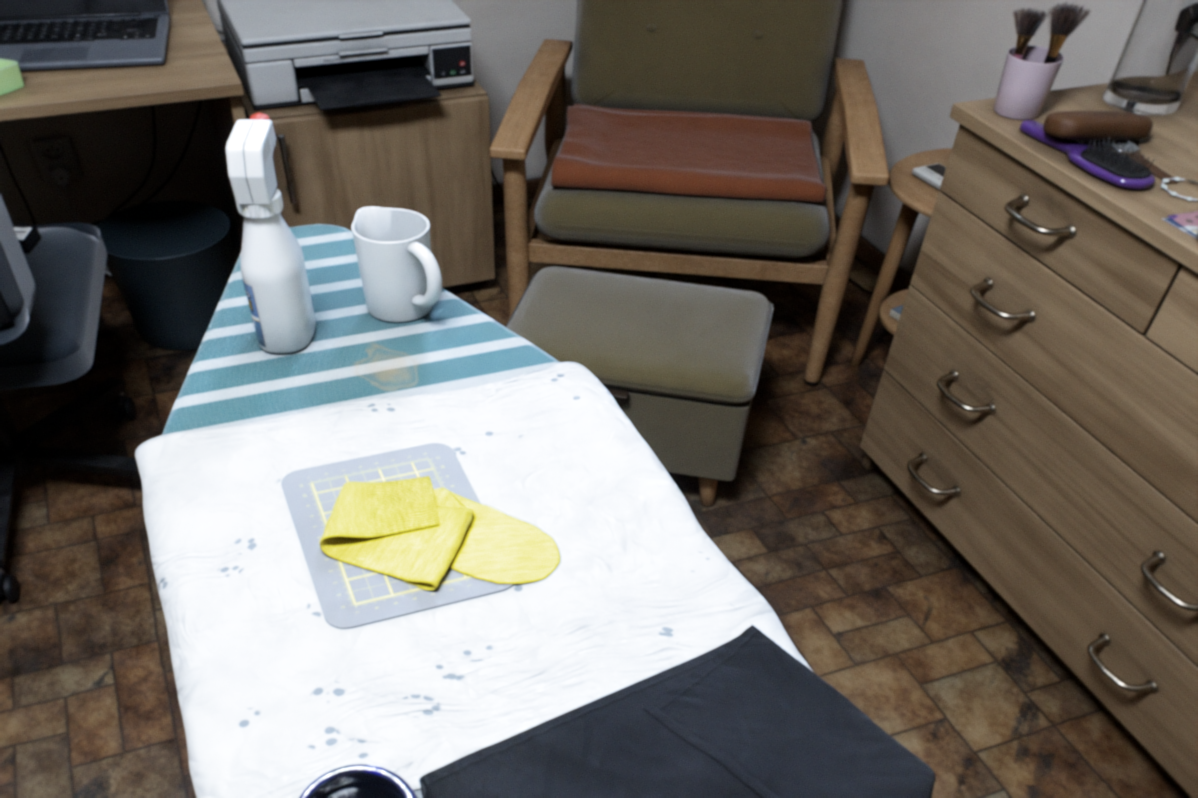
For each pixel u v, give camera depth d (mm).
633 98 2520
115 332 2463
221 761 680
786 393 2367
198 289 2305
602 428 939
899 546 2022
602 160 2220
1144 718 1615
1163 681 1559
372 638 762
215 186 2679
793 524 2058
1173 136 1557
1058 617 1733
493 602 790
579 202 2155
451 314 1075
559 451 920
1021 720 1734
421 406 958
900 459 2026
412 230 1047
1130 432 1492
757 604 794
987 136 1576
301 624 769
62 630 1813
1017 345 1653
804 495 2120
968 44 2264
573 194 2161
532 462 908
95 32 1961
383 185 2309
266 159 898
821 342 2315
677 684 737
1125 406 1488
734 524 2053
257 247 940
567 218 2166
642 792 671
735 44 2436
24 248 1814
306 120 2150
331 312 1071
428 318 1068
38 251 1830
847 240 2146
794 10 2394
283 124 2140
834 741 700
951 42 2308
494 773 681
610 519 859
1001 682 1790
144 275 2243
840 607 1904
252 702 717
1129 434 1494
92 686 1730
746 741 696
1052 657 1833
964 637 1861
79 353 1647
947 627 1876
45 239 1864
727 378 1831
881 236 2719
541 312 1956
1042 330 1595
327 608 778
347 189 2287
